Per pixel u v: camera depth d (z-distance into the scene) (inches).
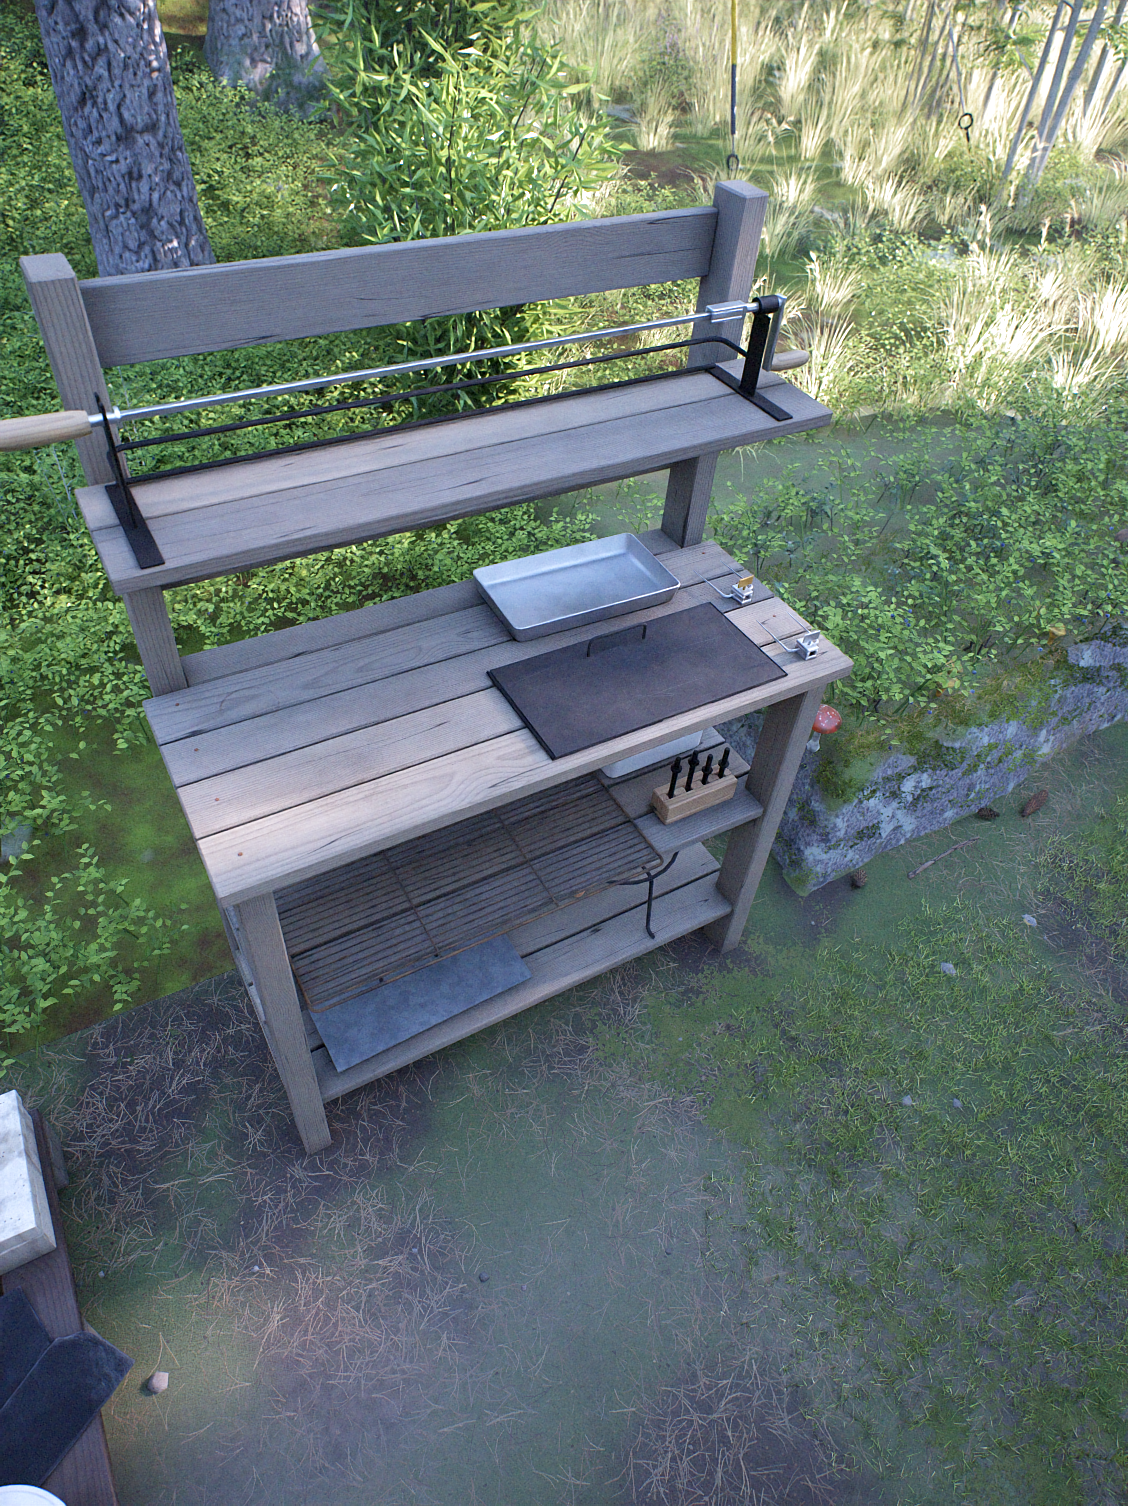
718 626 60.86
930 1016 77.38
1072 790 97.47
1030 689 92.01
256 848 46.72
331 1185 66.23
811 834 85.08
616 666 57.52
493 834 65.52
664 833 66.46
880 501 115.06
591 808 67.69
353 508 44.64
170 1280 61.59
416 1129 69.30
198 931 71.40
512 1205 65.99
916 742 86.46
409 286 48.15
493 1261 63.42
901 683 90.28
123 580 40.04
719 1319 61.81
